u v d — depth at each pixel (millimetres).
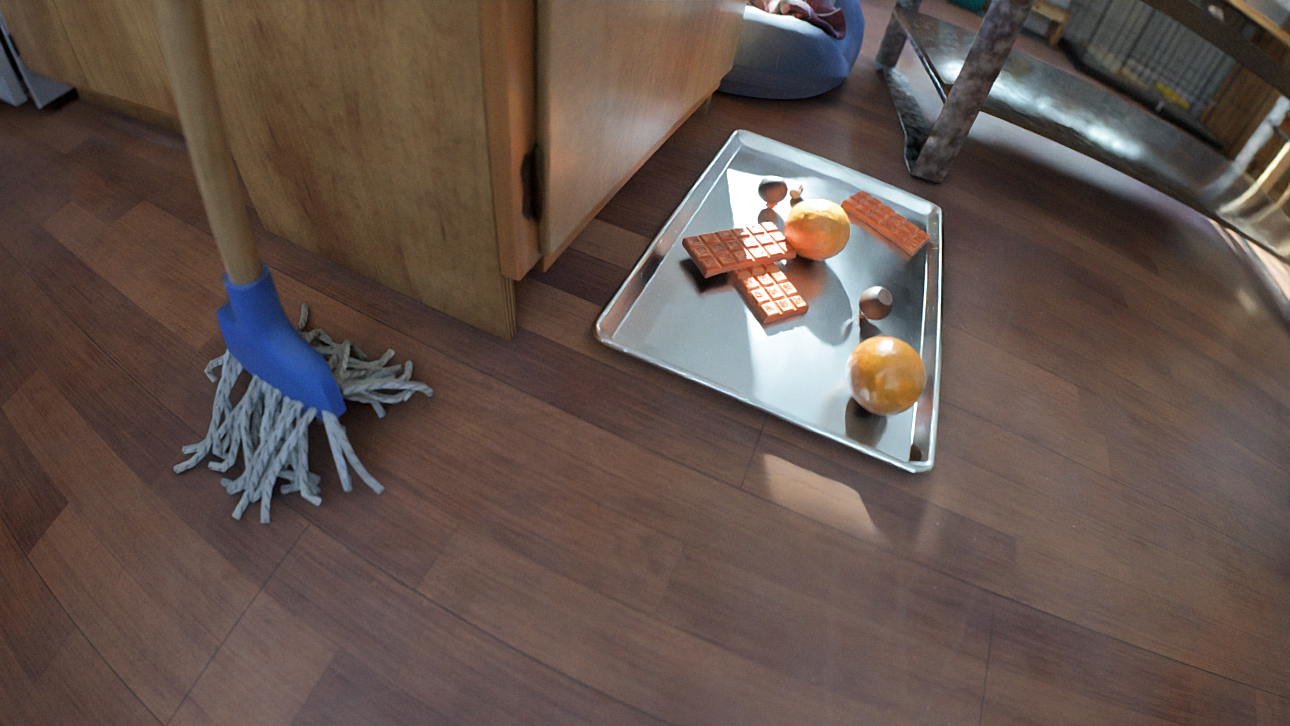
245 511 369
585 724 320
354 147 398
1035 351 609
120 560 320
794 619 382
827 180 778
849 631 379
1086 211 907
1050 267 741
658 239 605
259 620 322
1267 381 678
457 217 410
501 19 270
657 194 692
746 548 414
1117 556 437
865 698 347
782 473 460
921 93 1126
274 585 340
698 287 590
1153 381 614
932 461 463
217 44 367
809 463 470
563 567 387
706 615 378
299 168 450
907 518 445
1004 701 348
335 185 446
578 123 389
